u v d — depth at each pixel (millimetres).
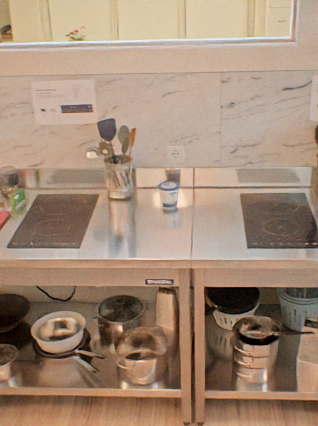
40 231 2539
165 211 2684
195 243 2410
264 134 2796
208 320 3047
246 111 2754
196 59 2676
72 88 2758
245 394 2589
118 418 2745
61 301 3286
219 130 2801
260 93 2715
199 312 2418
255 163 2861
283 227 2497
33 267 2361
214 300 2991
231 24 5141
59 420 2747
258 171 2853
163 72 2710
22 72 2751
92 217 2654
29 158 2923
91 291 3245
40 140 2879
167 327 3000
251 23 5080
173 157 2866
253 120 2771
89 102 2781
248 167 2852
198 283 2359
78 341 2804
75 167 2928
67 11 5180
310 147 2809
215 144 2832
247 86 2705
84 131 2845
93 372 2621
